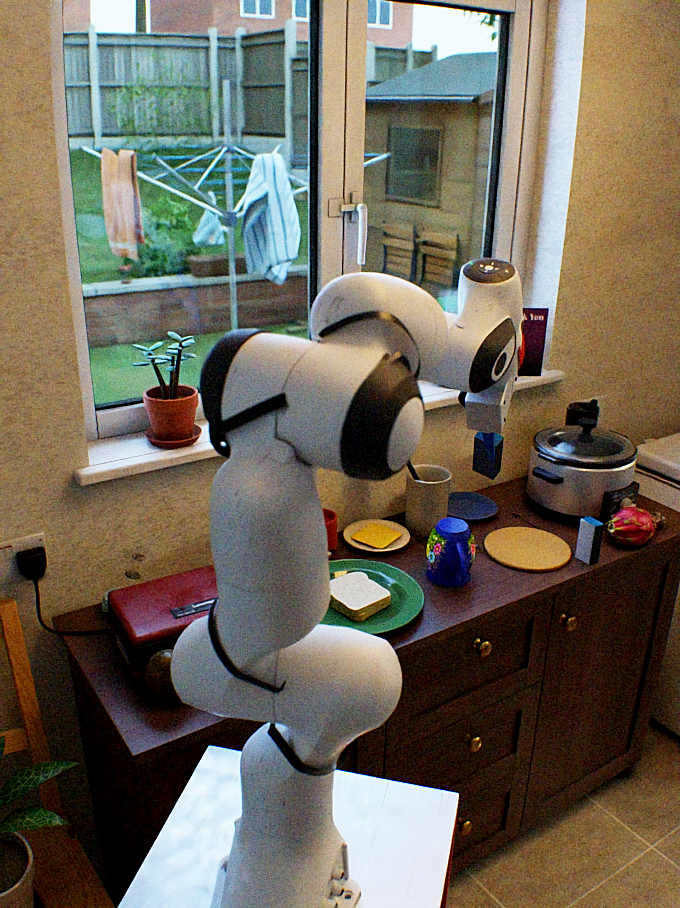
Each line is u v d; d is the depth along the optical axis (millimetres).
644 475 2299
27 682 1465
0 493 1407
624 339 2246
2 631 1439
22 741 1483
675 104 2047
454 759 1722
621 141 1979
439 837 1097
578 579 1708
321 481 1805
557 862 1992
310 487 713
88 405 1563
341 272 1787
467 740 1697
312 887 924
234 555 712
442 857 1066
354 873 1040
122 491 1538
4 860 1269
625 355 2272
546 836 2071
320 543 740
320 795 917
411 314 776
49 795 1513
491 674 1693
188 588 1444
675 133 2083
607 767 2130
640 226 2125
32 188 1270
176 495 1607
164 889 1006
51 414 1411
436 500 1800
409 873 1041
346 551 1772
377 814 1133
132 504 1559
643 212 2113
